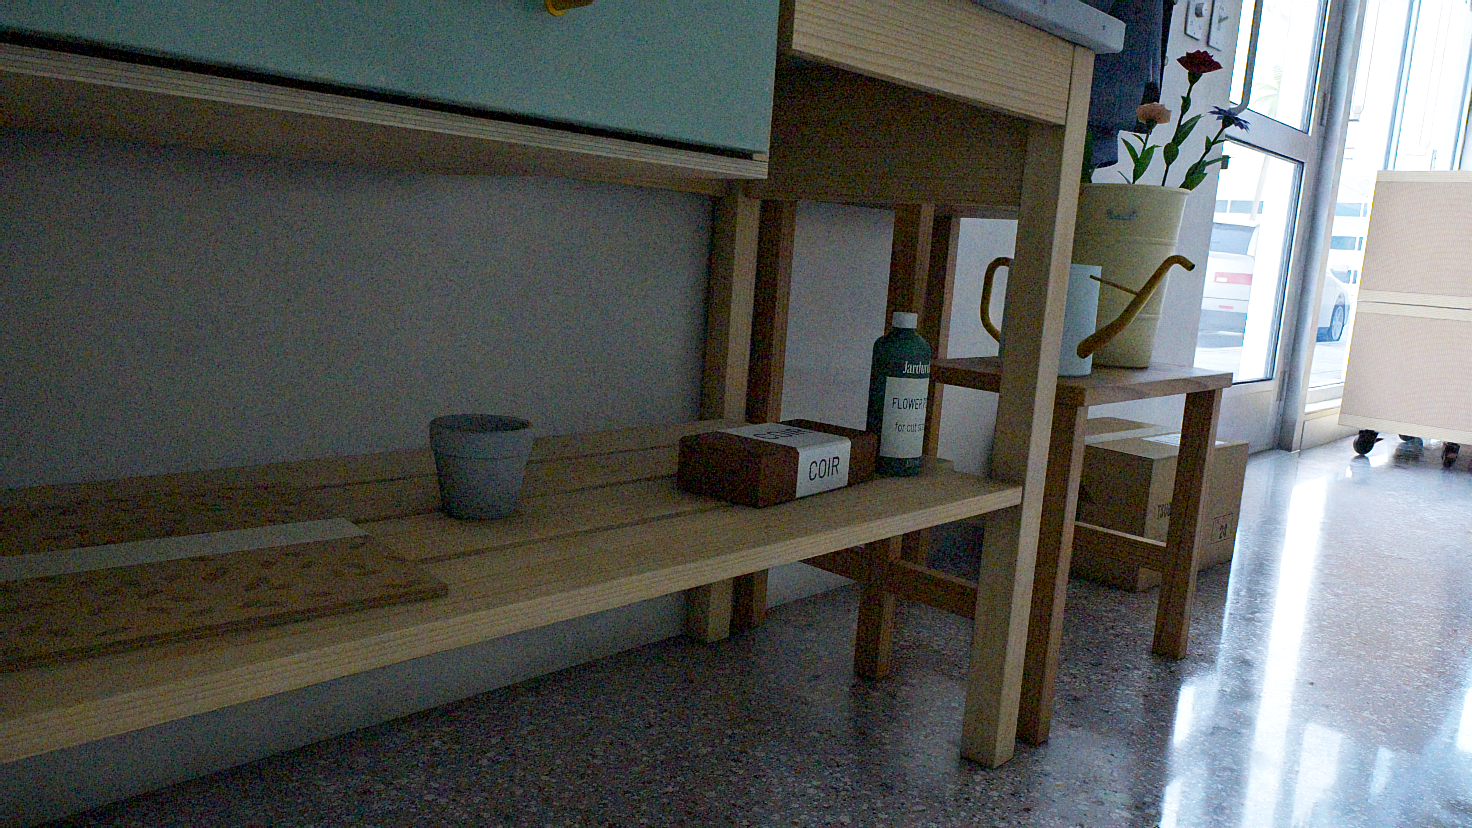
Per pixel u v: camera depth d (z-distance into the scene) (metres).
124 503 0.782
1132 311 1.190
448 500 0.830
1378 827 1.092
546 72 0.605
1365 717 1.371
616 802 1.034
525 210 1.196
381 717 1.162
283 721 1.080
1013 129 1.108
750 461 0.925
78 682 0.503
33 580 0.613
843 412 1.685
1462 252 3.229
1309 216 3.383
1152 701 1.373
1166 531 1.875
